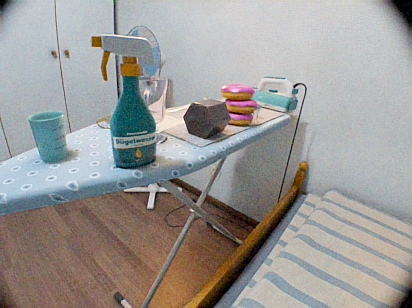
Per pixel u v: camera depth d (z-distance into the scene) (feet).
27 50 4.450
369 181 3.168
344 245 2.278
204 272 3.820
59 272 3.497
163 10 4.699
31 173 1.165
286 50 3.385
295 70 3.400
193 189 5.887
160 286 3.508
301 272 1.953
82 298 3.153
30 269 3.443
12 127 4.770
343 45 2.851
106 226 4.618
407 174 2.783
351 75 2.913
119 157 1.263
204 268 3.895
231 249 4.334
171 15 4.606
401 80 2.518
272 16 3.337
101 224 4.655
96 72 5.955
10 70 4.325
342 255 2.149
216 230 4.780
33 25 4.333
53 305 2.963
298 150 3.781
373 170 3.088
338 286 1.815
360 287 1.796
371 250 2.208
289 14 3.166
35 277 3.326
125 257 3.962
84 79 5.765
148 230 4.627
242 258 2.341
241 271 2.563
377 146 2.963
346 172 3.363
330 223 2.610
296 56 3.319
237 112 2.132
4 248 3.716
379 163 3.006
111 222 4.740
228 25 3.868
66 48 5.109
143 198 5.598
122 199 5.494
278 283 1.826
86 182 1.152
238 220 5.120
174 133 1.867
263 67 3.720
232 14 3.748
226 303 1.982
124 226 4.670
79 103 5.897
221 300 2.016
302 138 3.672
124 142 1.224
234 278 2.413
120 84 6.654
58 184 1.099
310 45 3.134
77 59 5.423
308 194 3.553
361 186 3.267
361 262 2.059
